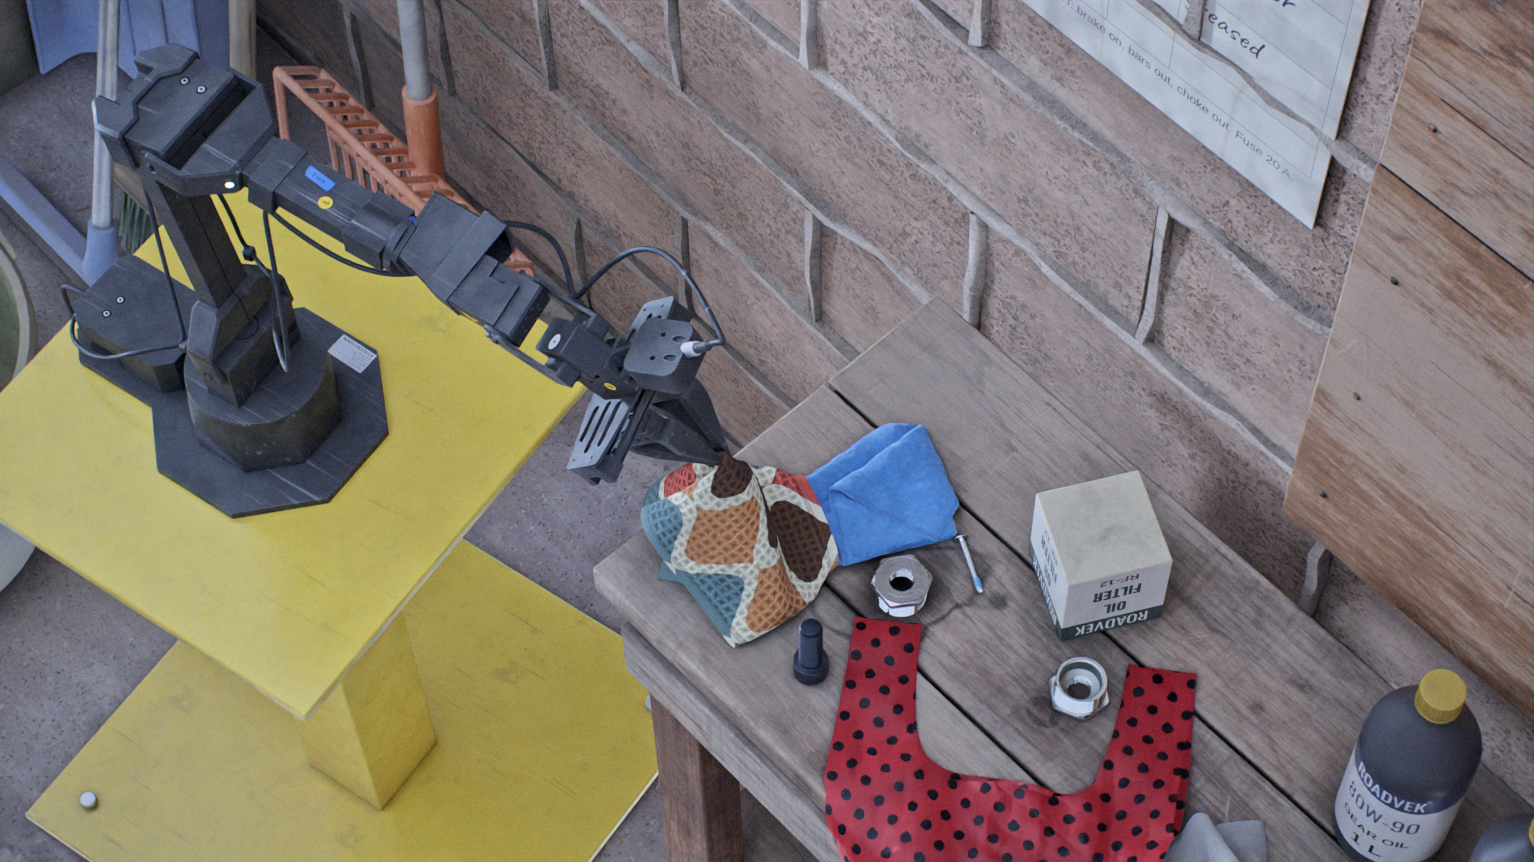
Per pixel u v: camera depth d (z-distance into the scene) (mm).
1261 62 2051
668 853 2820
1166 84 2164
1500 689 2228
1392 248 1974
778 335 3047
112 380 2608
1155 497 2400
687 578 2316
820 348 2983
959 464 2420
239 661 2469
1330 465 2218
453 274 2141
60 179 3631
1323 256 2153
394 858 3140
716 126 2825
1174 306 2370
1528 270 1870
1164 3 2099
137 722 3230
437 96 3177
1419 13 1797
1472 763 2094
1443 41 1792
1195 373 2412
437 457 2570
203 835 3158
